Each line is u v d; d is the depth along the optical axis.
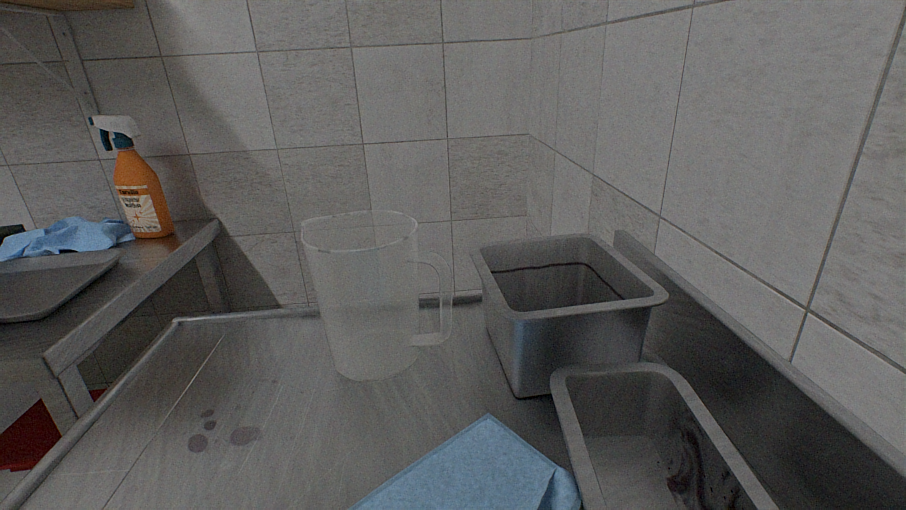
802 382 0.299
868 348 0.265
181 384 0.469
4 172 0.996
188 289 1.146
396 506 0.327
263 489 0.347
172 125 0.984
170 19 0.903
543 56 0.887
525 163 1.082
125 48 0.917
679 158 0.444
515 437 0.381
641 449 0.363
